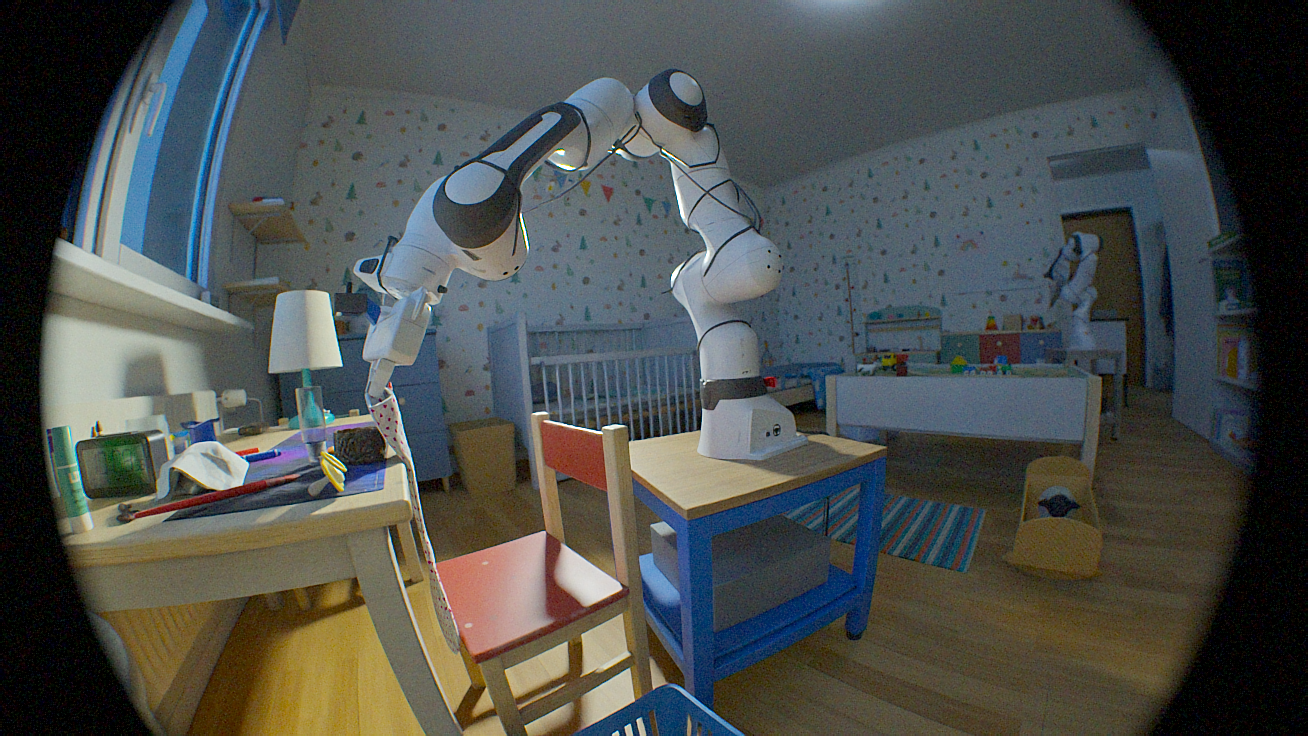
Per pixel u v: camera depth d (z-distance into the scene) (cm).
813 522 121.6
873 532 61.3
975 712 36.6
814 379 312.3
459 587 50.1
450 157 204.2
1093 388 74.3
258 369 112.0
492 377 224.3
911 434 216.8
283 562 23.0
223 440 54.6
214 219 66.2
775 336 413.7
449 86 183.2
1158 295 196.3
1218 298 63.1
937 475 143.5
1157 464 84.0
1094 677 29.5
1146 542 51.2
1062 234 182.3
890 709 44.1
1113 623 37.0
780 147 303.5
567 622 44.0
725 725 35.4
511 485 181.6
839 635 66.3
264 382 118.0
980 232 234.7
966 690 41.7
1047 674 36.2
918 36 142.5
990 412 104.6
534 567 57.2
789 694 53.3
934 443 190.2
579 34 160.9
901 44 153.0
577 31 158.3
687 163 62.2
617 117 52.1
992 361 214.3
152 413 38.3
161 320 45.7
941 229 263.4
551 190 203.9
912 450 184.6
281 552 23.0
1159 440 103.2
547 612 45.1
